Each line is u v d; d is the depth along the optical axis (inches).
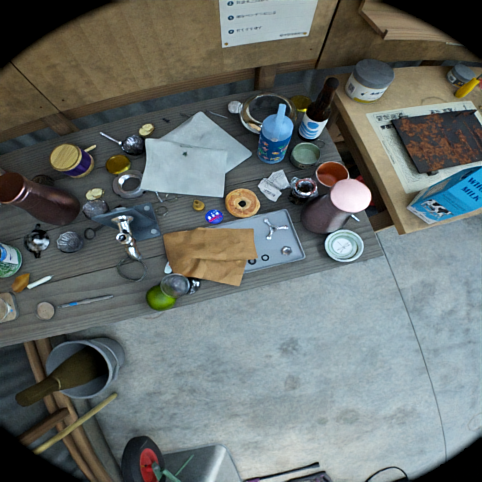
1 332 25.99
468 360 56.74
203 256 25.27
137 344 56.10
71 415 47.44
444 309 58.45
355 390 55.49
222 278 26.51
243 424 53.99
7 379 39.95
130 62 22.14
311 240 28.16
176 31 20.02
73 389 46.12
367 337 57.26
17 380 42.11
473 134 28.83
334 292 58.59
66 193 26.07
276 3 18.92
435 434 53.94
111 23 17.32
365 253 28.07
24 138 31.83
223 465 49.89
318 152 28.51
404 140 28.39
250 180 29.01
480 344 57.34
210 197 28.63
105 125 29.71
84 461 45.32
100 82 23.48
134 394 54.46
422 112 30.00
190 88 30.57
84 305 26.68
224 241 26.63
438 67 31.32
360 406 54.95
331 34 23.81
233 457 52.77
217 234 27.08
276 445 53.37
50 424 41.07
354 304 58.28
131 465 37.03
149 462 43.08
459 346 57.22
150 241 27.80
